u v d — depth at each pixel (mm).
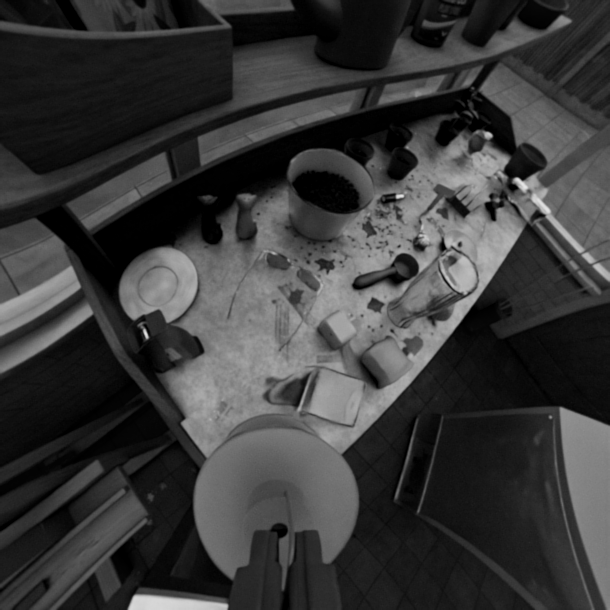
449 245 680
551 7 635
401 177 727
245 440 186
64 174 195
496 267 708
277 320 532
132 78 183
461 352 1616
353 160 558
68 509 415
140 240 511
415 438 1341
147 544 965
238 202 489
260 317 527
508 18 585
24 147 173
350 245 625
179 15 237
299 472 183
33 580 385
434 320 600
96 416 1102
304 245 602
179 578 481
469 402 1508
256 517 135
